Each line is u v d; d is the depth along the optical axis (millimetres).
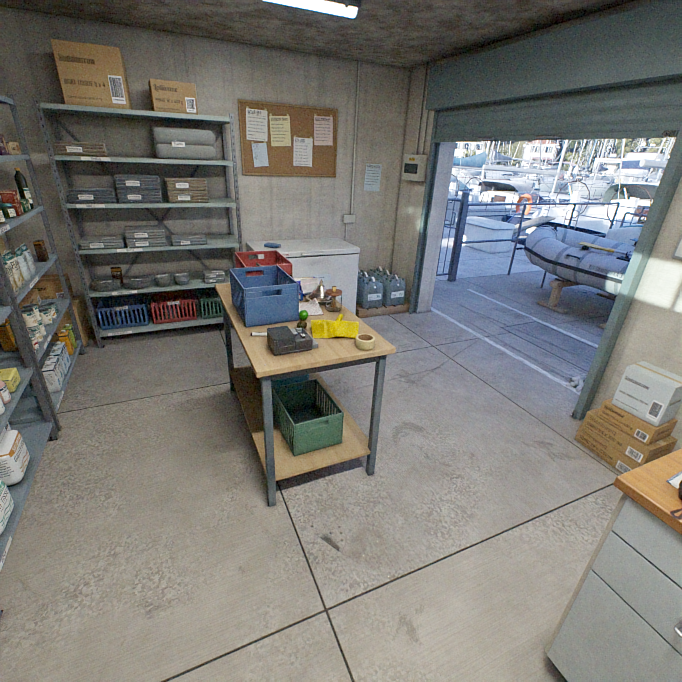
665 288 2317
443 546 1886
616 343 2623
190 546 1833
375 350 1875
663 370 2282
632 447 2310
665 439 2312
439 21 2727
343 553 1832
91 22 3043
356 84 4021
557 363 3688
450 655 1471
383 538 1913
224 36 3309
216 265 4209
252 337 1951
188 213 3885
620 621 1111
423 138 4121
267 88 3713
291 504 2076
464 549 1884
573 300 5451
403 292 4637
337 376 3305
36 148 3220
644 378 2237
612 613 1130
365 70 4000
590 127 2510
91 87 2880
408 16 2658
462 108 3489
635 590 1058
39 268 2708
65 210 3063
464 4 2415
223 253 4187
